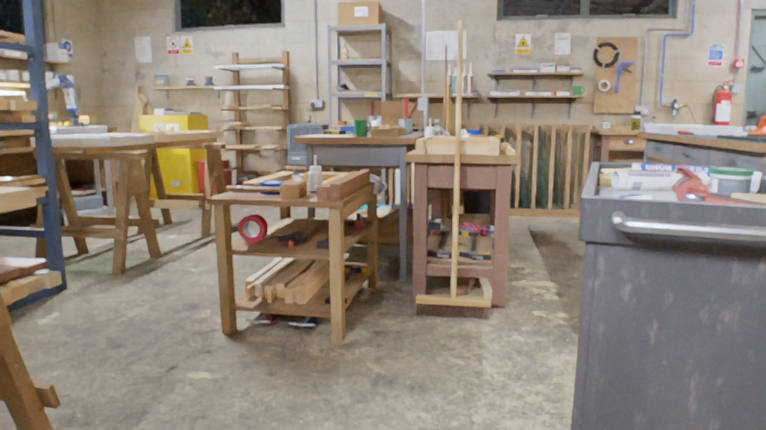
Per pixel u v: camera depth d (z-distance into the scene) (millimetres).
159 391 1837
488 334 2347
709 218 779
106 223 3637
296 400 1792
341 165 3073
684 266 814
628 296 855
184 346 2211
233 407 1742
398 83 5682
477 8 5406
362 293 2903
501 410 1727
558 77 5385
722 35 5040
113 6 6101
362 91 5420
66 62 5463
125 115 6317
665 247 811
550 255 3700
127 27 6115
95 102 6189
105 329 2378
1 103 2438
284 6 5805
